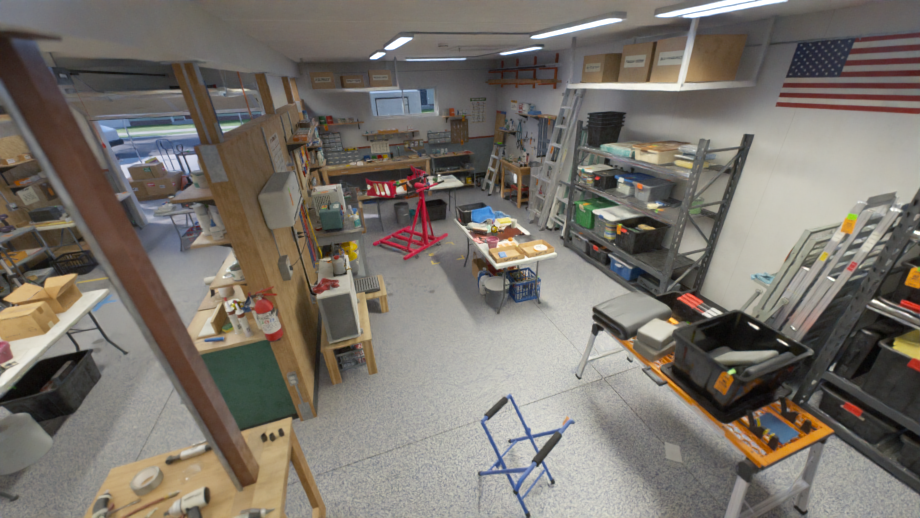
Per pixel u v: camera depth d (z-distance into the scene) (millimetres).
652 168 3695
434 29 2936
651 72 3203
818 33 2725
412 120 7961
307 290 3563
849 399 2511
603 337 3646
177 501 1440
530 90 6874
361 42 3703
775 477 2346
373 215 7198
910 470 2359
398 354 3517
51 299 3010
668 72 3027
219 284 2242
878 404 2321
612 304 2698
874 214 2426
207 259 5604
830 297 2513
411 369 3329
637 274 4448
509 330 3795
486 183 8581
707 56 2846
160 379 3318
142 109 6179
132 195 6872
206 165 1869
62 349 3751
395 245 5549
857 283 2622
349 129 7603
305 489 1999
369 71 6332
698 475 2374
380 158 7855
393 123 7852
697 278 4054
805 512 2126
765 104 3147
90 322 4174
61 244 5346
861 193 2657
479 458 2529
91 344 3810
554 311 4074
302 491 2364
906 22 2305
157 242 6292
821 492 2255
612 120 4478
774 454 1750
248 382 2579
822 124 2800
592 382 3119
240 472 1503
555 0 1968
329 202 4212
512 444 2507
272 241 2553
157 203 8446
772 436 1765
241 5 1816
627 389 3038
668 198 4198
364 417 2869
